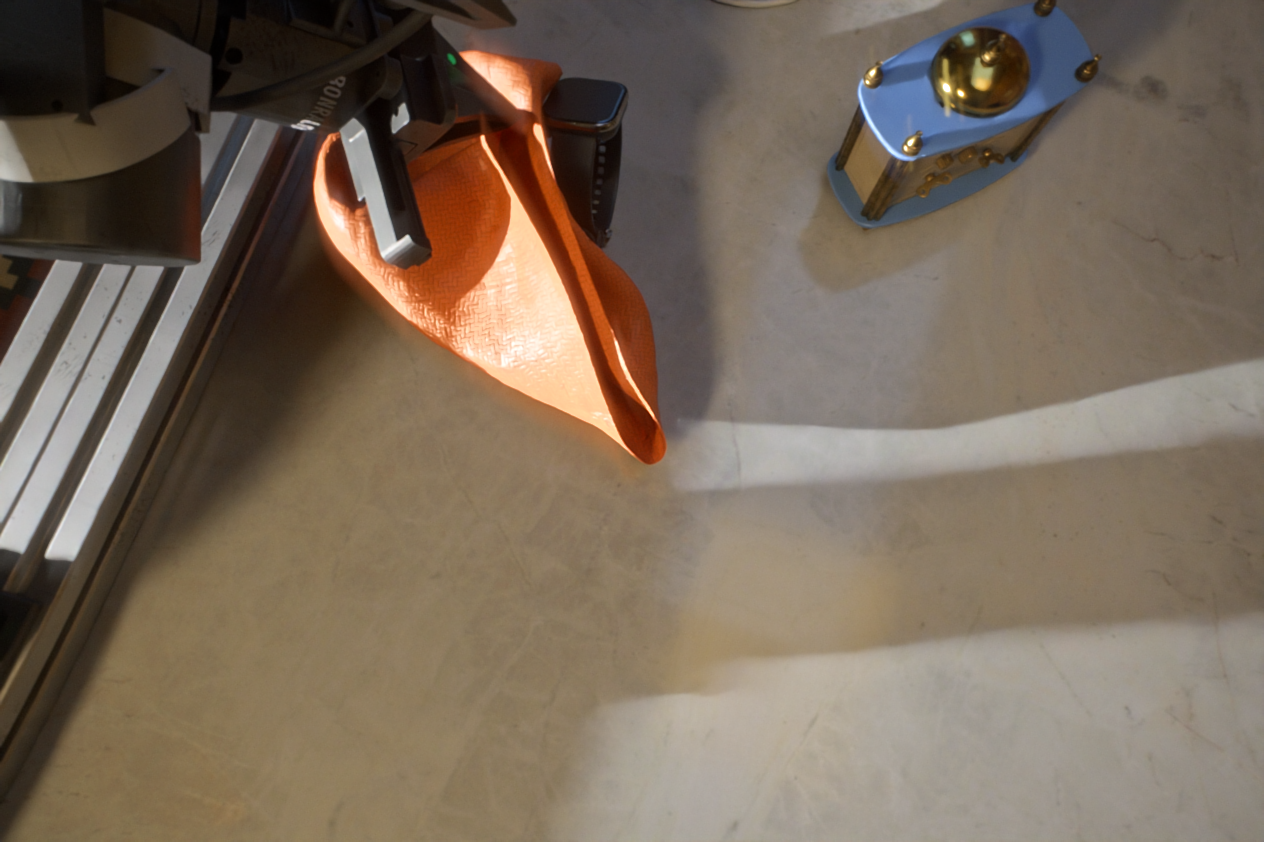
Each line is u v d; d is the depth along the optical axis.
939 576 0.482
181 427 0.499
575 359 0.453
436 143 0.415
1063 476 0.494
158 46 0.283
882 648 0.475
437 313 0.489
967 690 0.470
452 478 0.497
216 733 0.469
